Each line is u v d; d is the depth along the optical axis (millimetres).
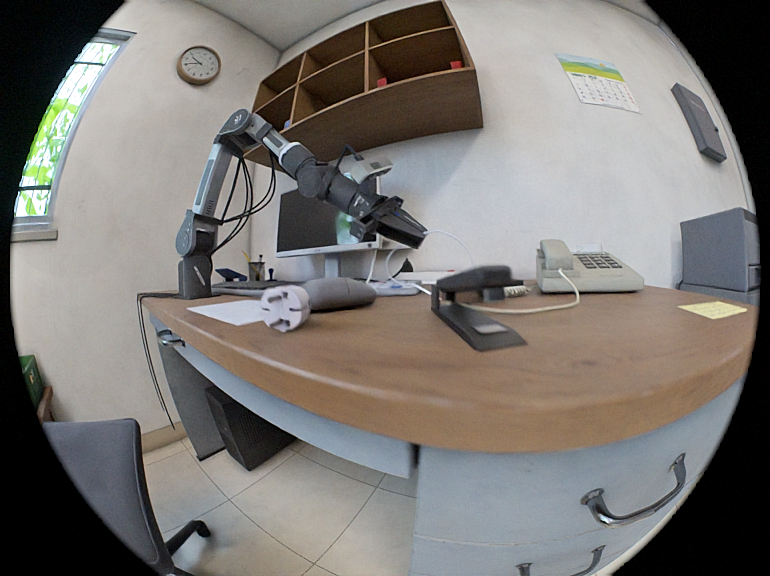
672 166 299
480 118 598
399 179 794
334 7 789
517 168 621
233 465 590
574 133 512
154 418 525
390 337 157
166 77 470
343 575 209
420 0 669
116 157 395
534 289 372
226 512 339
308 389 99
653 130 318
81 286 306
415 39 451
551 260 295
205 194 376
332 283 253
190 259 372
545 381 72
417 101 540
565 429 52
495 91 615
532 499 83
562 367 80
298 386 102
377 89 491
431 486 115
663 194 354
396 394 81
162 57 375
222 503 372
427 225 760
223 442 639
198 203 375
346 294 261
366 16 819
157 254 675
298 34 991
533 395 65
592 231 525
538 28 456
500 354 109
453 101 528
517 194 629
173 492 297
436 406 73
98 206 365
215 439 650
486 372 91
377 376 97
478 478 101
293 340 150
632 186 430
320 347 137
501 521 90
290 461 703
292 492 532
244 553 197
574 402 53
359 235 328
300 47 1047
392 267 819
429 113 598
